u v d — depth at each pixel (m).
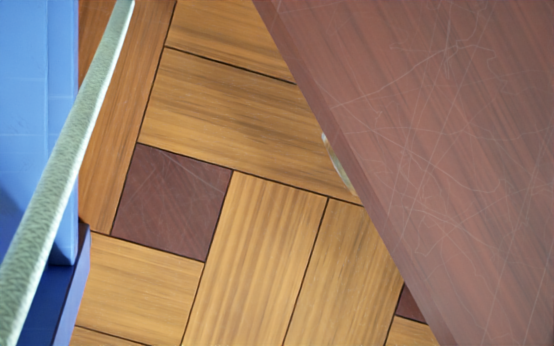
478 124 0.467
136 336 1.273
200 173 1.246
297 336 1.278
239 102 1.235
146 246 1.258
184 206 1.251
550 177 0.471
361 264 1.267
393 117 0.465
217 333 1.275
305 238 1.261
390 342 1.282
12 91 1.075
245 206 1.253
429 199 0.471
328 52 0.461
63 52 1.083
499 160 0.469
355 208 1.257
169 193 1.249
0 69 1.072
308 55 0.461
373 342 1.281
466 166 0.469
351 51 0.461
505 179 0.471
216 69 1.229
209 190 1.249
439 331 0.483
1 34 1.067
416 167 0.469
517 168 0.470
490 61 0.463
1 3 1.062
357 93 0.463
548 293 0.479
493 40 0.462
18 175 1.088
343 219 1.258
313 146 1.245
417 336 1.281
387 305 1.275
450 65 0.463
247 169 1.247
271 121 1.239
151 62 1.226
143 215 1.252
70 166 0.266
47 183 0.251
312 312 1.274
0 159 1.085
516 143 0.468
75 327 1.270
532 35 0.462
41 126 1.081
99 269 1.260
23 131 1.081
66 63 1.085
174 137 1.239
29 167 1.087
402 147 0.467
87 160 1.241
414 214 0.472
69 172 0.263
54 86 1.088
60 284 1.074
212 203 1.252
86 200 1.248
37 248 0.218
